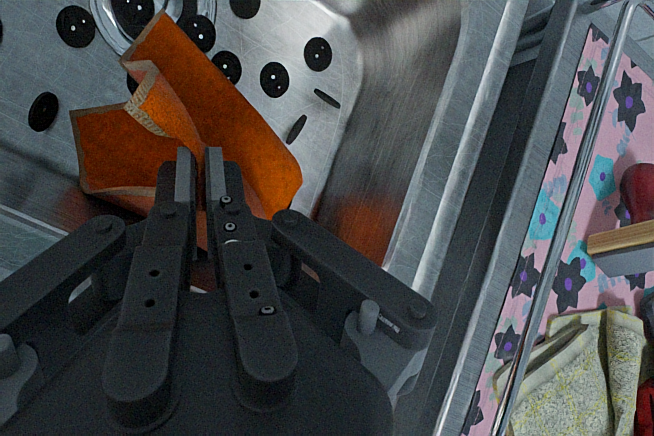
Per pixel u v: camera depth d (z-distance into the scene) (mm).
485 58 264
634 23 382
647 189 283
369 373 100
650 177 285
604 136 304
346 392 94
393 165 277
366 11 338
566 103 291
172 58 306
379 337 116
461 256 343
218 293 112
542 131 285
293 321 107
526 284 285
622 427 272
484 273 278
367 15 340
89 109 298
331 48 358
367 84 357
